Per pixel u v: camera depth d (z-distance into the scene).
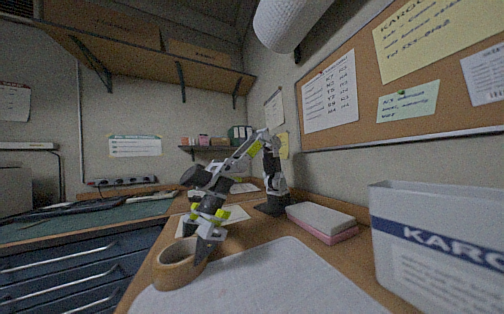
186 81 0.975
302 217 0.355
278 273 0.217
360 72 0.358
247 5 0.978
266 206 0.521
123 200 0.680
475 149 0.221
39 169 0.705
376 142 0.332
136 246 0.456
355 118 0.374
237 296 0.183
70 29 0.578
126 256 0.444
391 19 0.296
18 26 0.704
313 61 0.512
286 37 0.440
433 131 0.253
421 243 0.155
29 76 0.710
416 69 0.266
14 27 0.699
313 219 0.328
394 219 0.175
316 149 0.505
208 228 0.215
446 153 0.248
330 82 0.439
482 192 0.163
